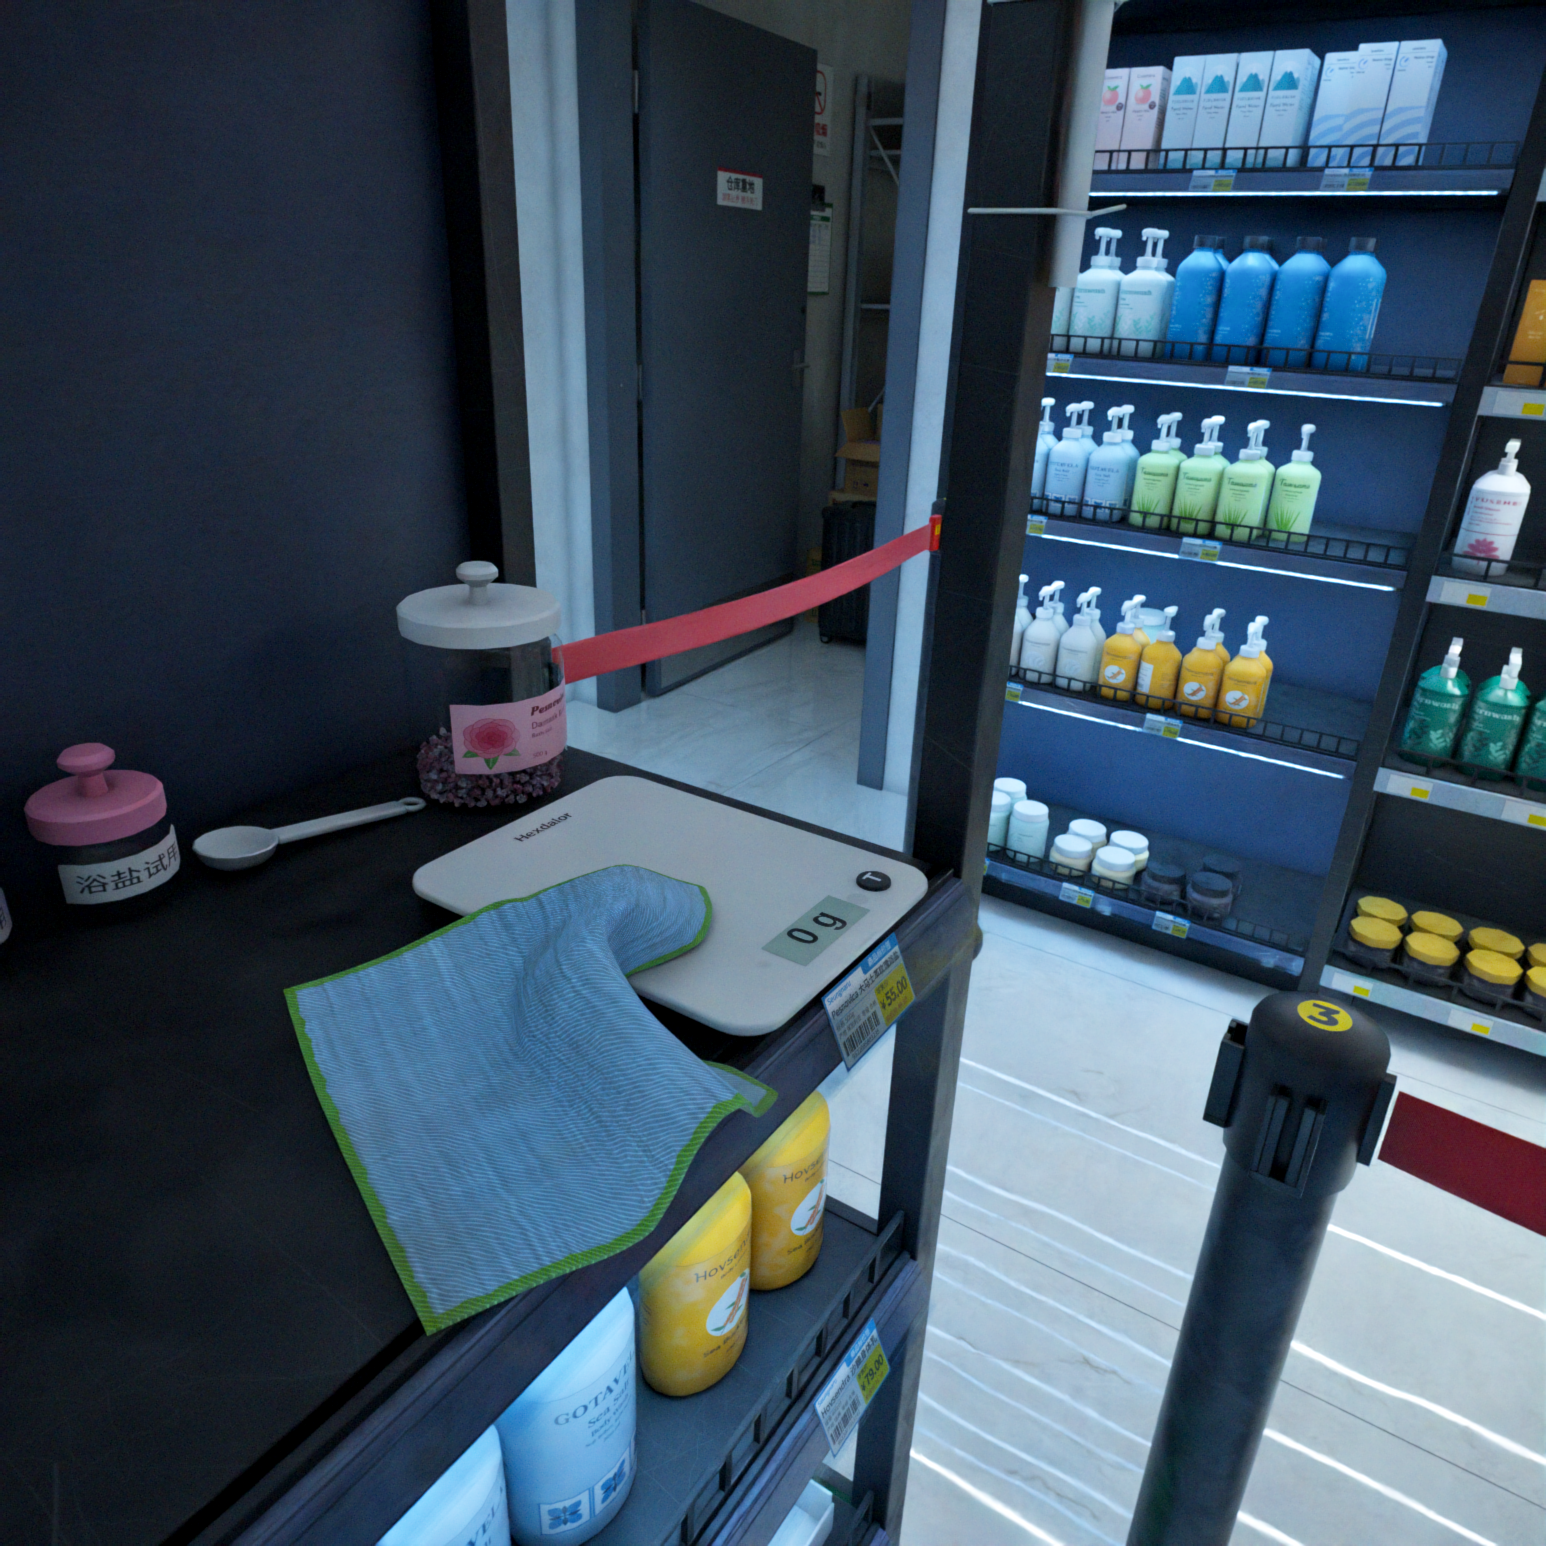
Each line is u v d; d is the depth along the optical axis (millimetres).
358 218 630
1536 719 1895
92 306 528
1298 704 2287
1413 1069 2070
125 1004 484
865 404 4793
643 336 3281
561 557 3463
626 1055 398
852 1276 678
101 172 517
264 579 637
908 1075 693
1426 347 2078
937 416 2684
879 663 2982
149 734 603
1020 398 525
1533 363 1705
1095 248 2335
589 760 744
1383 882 2435
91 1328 338
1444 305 2042
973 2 2348
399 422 686
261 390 607
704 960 499
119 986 495
